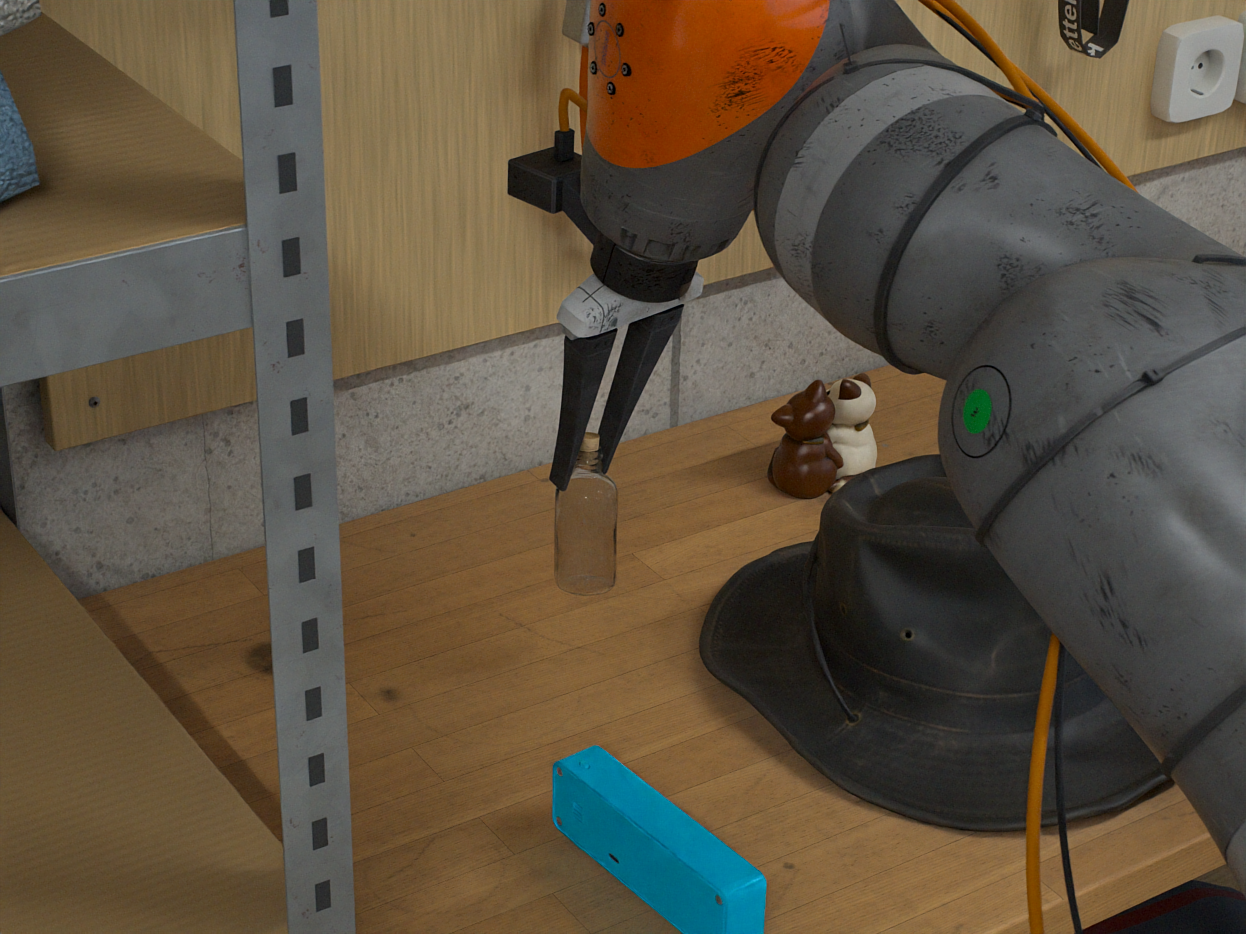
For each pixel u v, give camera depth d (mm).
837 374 1970
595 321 1377
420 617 1624
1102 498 916
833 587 1523
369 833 1414
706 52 1234
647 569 1686
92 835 1246
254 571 1672
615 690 1552
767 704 1525
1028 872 999
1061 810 999
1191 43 1978
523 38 1636
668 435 1864
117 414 1583
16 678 1372
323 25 1546
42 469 1592
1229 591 896
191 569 1673
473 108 1637
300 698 1115
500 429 1795
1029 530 939
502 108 1651
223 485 1678
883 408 1911
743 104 1257
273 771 1467
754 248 1834
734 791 1458
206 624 1611
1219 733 902
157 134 1086
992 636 1468
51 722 1335
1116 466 915
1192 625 902
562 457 1472
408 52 1590
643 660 1583
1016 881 1387
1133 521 911
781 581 1658
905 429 1880
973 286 1086
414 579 1667
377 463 1745
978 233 1080
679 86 1248
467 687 1551
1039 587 947
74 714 1342
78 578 1643
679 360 1866
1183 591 903
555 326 1783
